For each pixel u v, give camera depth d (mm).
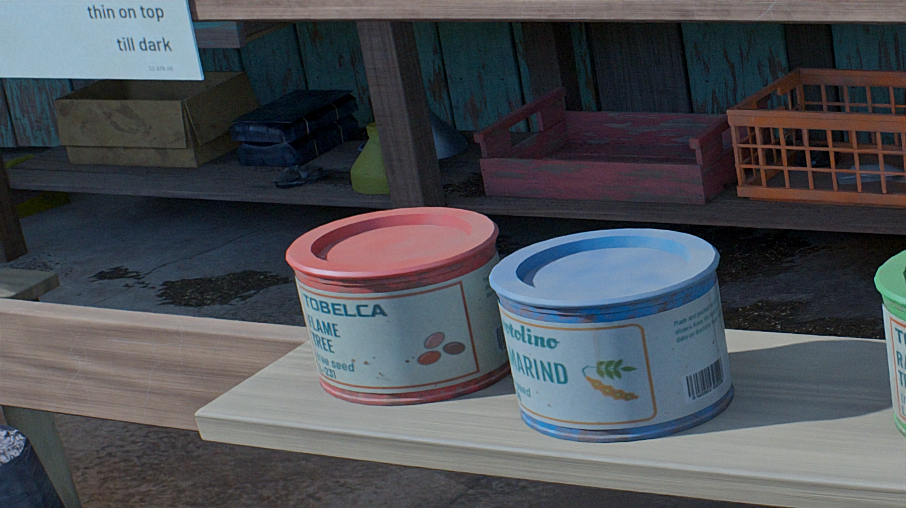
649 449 900
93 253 4297
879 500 850
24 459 1150
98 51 1083
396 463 941
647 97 4299
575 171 3795
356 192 3981
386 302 947
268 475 3145
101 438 3331
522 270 934
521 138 4247
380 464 3160
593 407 903
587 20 968
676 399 909
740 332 1024
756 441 899
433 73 4473
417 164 3762
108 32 1075
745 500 875
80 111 4290
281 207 4501
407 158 3762
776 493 868
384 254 979
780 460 878
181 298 3973
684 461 885
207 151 4277
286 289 3978
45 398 1215
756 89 4198
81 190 4203
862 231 3555
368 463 3167
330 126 4300
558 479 909
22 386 1219
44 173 4316
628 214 3718
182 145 4218
